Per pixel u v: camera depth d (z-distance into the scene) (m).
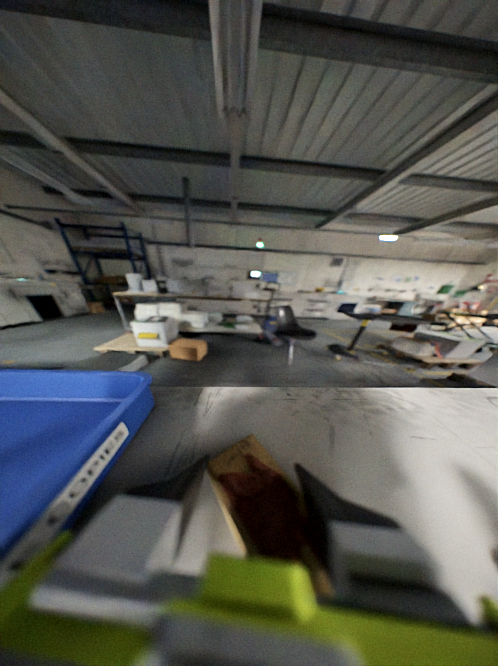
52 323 2.884
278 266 5.442
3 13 1.267
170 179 3.207
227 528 0.103
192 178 3.146
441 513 0.115
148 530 0.068
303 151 2.419
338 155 2.433
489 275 5.287
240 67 0.932
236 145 2.003
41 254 3.675
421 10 1.166
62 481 0.086
